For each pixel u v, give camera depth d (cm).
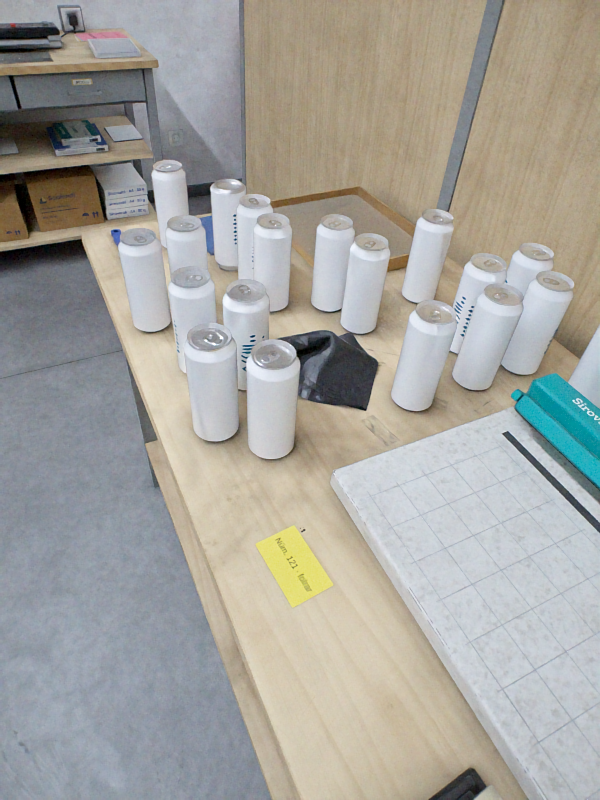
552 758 46.3
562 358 92.8
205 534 64.2
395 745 49.4
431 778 47.7
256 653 54.7
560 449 65.6
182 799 114.6
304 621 57.3
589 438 69.1
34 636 137.2
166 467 151.0
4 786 114.6
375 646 55.8
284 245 88.8
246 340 75.0
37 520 161.5
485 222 109.1
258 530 65.0
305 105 162.4
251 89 194.6
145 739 122.2
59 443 183.5
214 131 311.3
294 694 52.1
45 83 208.8
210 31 277.4
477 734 50.4
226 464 72.1
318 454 74.2
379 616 58.1
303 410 80.2
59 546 155.7
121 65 214.7
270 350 64.5
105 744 121.1
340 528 65.8
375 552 61.9
